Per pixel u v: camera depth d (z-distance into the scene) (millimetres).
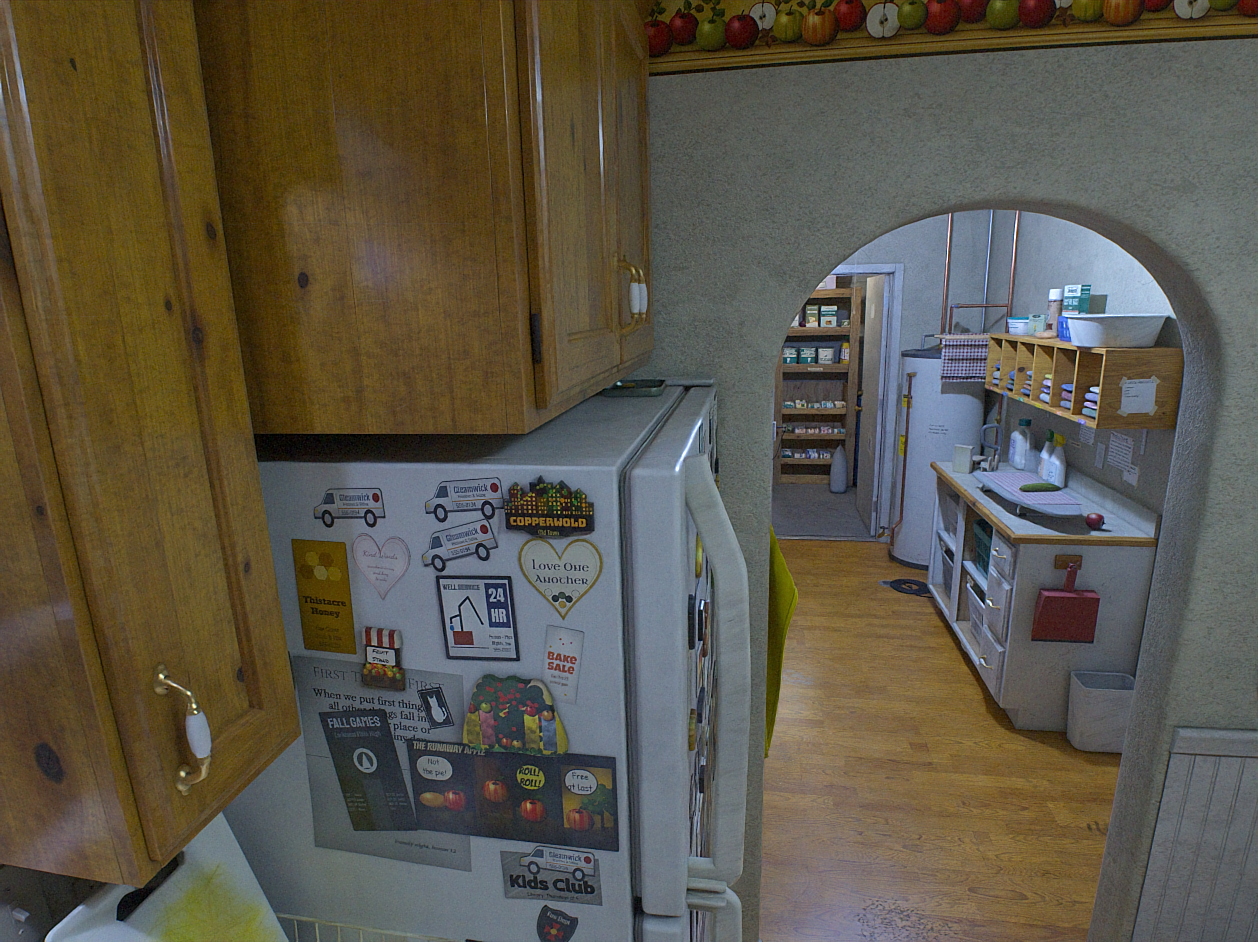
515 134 632
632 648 767
